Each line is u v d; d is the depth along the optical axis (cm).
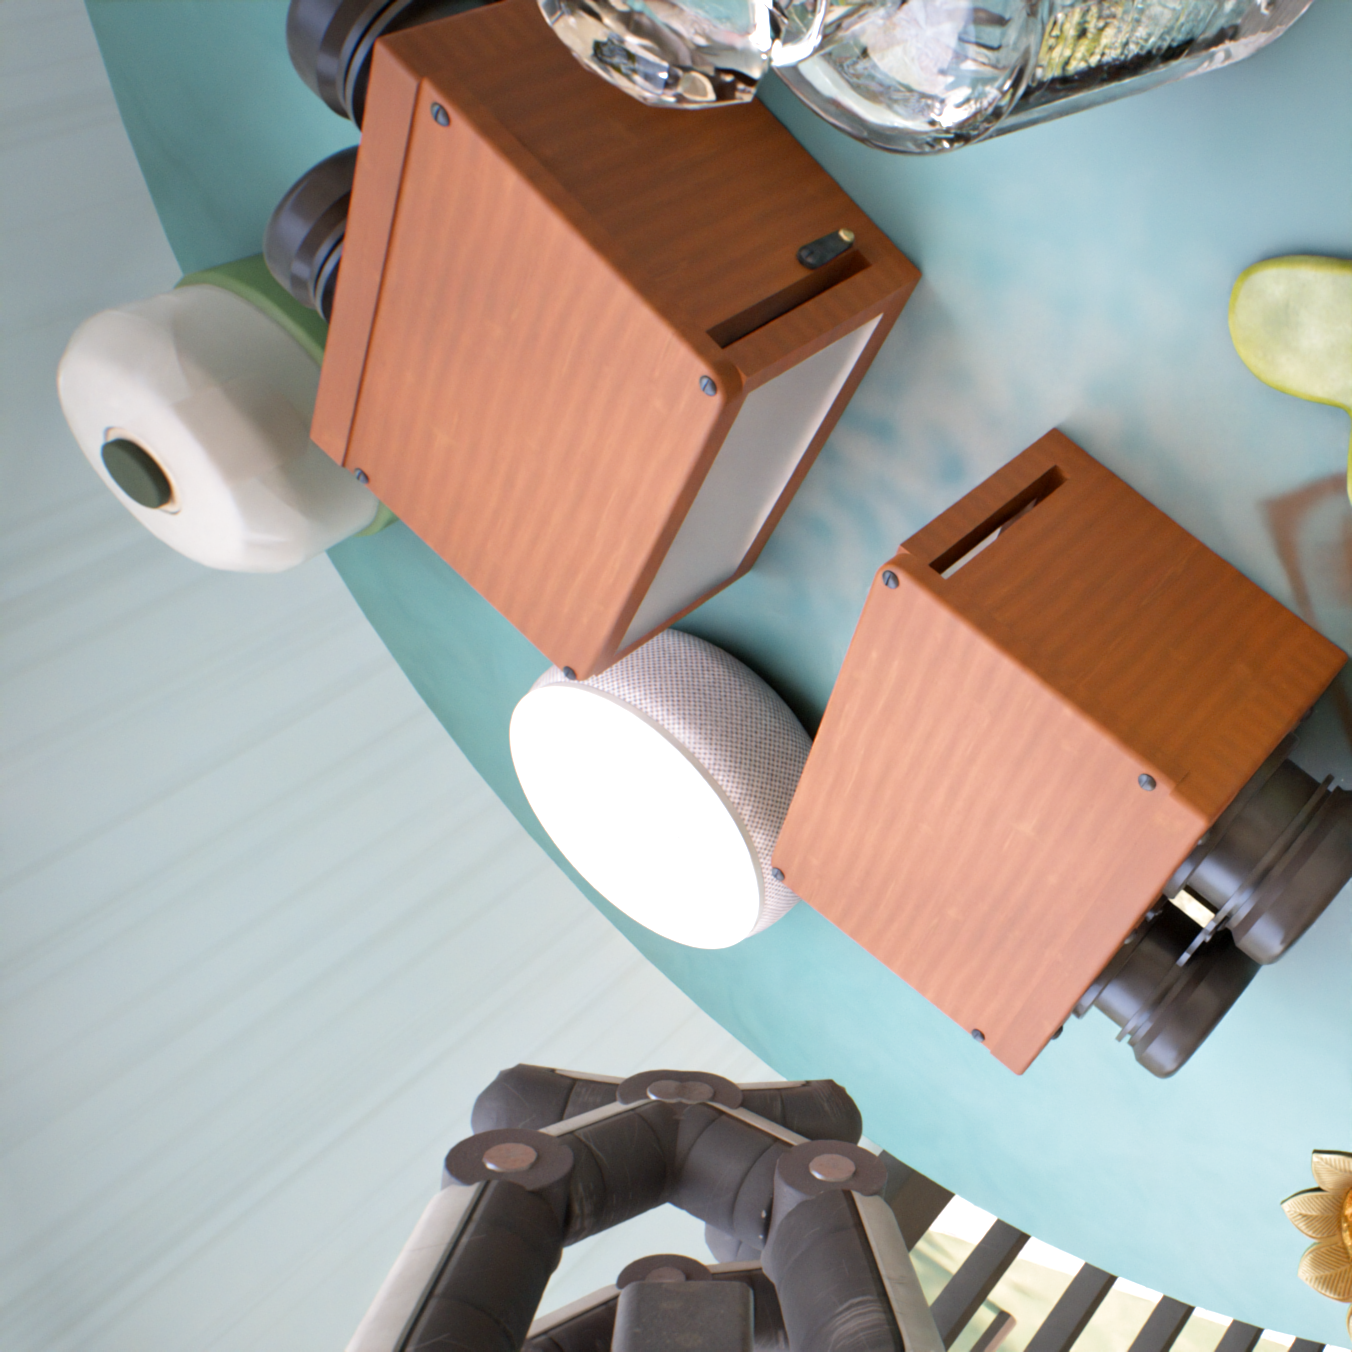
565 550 37.1
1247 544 34.8
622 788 46.4
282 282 38.6
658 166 32.6
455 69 31.1
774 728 45.4
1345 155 28.8
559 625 39.0
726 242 32.7
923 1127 58.0
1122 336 33.4
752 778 44.6
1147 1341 117.2
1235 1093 46.8
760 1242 25.4
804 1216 24.3
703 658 45.4
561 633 39.2
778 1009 58.5
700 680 44.9
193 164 46.7
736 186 33.5
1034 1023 38.3
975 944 37.8
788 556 43.2
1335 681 35.8
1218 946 38.3
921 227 34.6
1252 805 33.5
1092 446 35.5
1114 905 34.0
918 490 39.2
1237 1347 127.4
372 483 39.6
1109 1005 38.8
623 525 35.4
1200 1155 49.7
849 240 34.2
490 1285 21.5
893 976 53.0
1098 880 33.9
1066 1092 51.6
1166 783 31.1
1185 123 30.0
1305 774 34.7
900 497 39.6
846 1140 27.7
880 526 40.6
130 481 44.9
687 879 47.5
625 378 32.5
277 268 38.1
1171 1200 52.1
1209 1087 47.3
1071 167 31.8
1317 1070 44.2
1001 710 32.4
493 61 31.6
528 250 31.8
